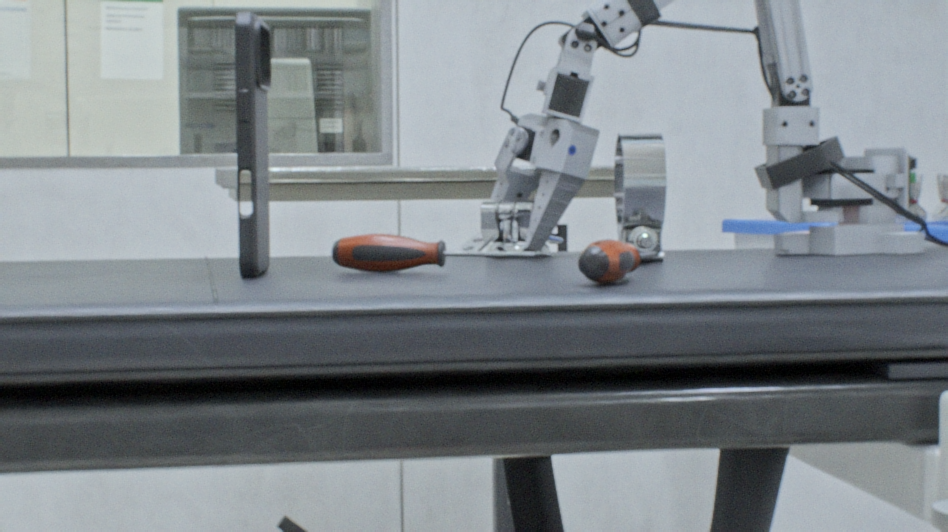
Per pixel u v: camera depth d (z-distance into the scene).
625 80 3.325
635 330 0.941
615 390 0.947
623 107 3.327
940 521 0.743
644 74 3.330
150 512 3.222
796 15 1.261
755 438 0.958
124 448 0.899
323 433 0.916
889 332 0.966
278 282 1.036
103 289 0.988
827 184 1.276
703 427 0.951
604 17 1.256
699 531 3.405
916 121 3.429
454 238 3.287
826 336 0.960
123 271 1.157
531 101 3.296
